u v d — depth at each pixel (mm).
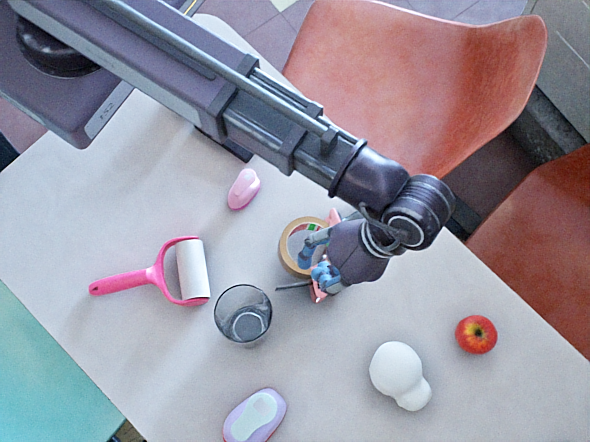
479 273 1596
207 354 1563
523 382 1543
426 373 1549
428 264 1602
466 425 1524
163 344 1569
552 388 1539
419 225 1071
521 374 1546
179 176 1654
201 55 1091
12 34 1309
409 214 1068
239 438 1461
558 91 2201
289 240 1618
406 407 1505
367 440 1520
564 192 1917
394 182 1095
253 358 1560
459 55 2000
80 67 1283
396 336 1567
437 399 1537
